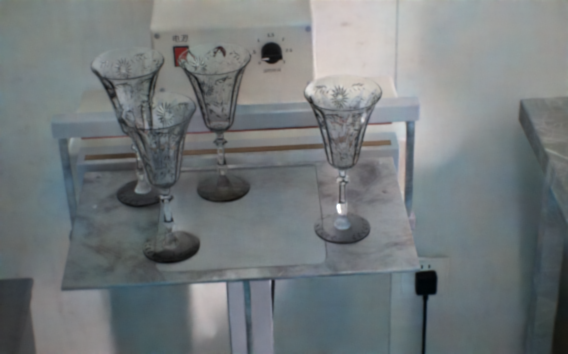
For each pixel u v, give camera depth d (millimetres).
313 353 2032
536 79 1758
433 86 1755
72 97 1733
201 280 1214
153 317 1970
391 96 1569
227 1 1515
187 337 1997
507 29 1710
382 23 1694
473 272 1953
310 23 1451
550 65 1746
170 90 1491
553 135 1658
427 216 1886
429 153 1820
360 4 1676
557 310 2008
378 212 1317
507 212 1890
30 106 1738
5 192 1818
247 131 1494
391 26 1698
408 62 1731
